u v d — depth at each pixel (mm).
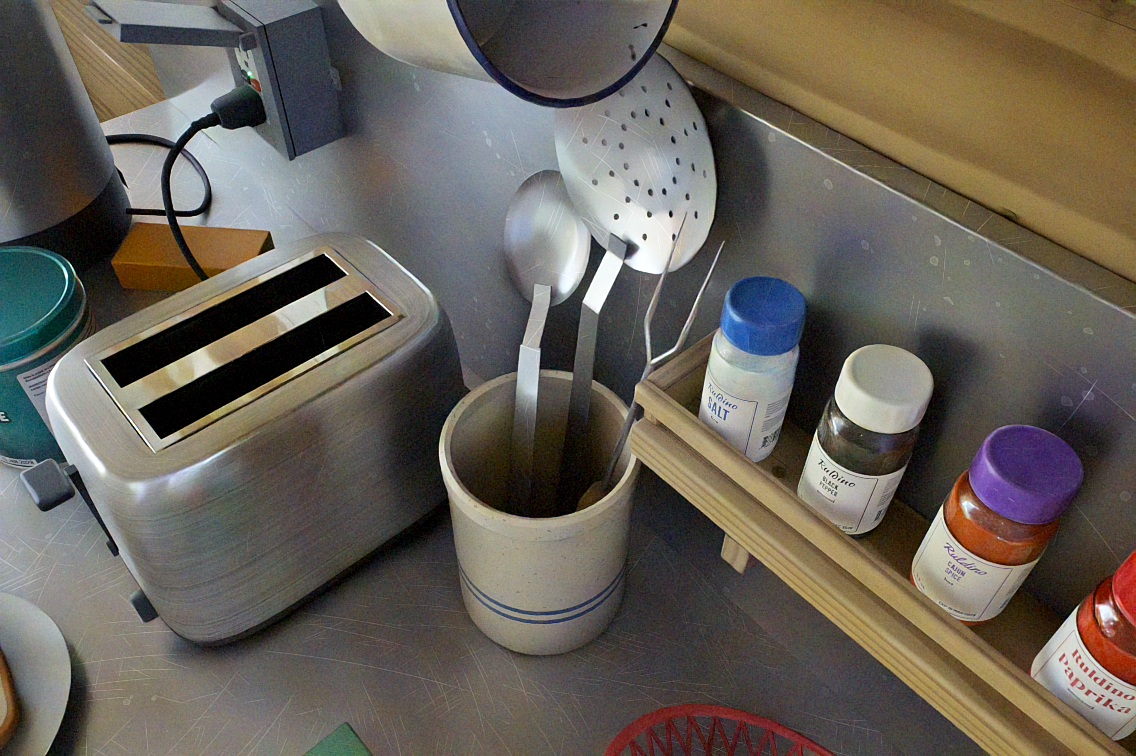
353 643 681
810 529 454
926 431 467
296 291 688
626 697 656
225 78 981
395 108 726
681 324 580
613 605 674
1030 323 392
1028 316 391
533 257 624
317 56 762
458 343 861
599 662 673
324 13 738
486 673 667
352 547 695
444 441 589
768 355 453
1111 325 365
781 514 466
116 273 925
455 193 720
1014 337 401
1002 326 403
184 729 638
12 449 765
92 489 575
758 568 654
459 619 695
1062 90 355
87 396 588
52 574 718
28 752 613
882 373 422
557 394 643
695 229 497
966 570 420
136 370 632
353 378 604
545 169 610
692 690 660
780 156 450
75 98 873
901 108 410
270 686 659
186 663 670
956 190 410
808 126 443
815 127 443
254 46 725
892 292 439
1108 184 359
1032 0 347
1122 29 329
